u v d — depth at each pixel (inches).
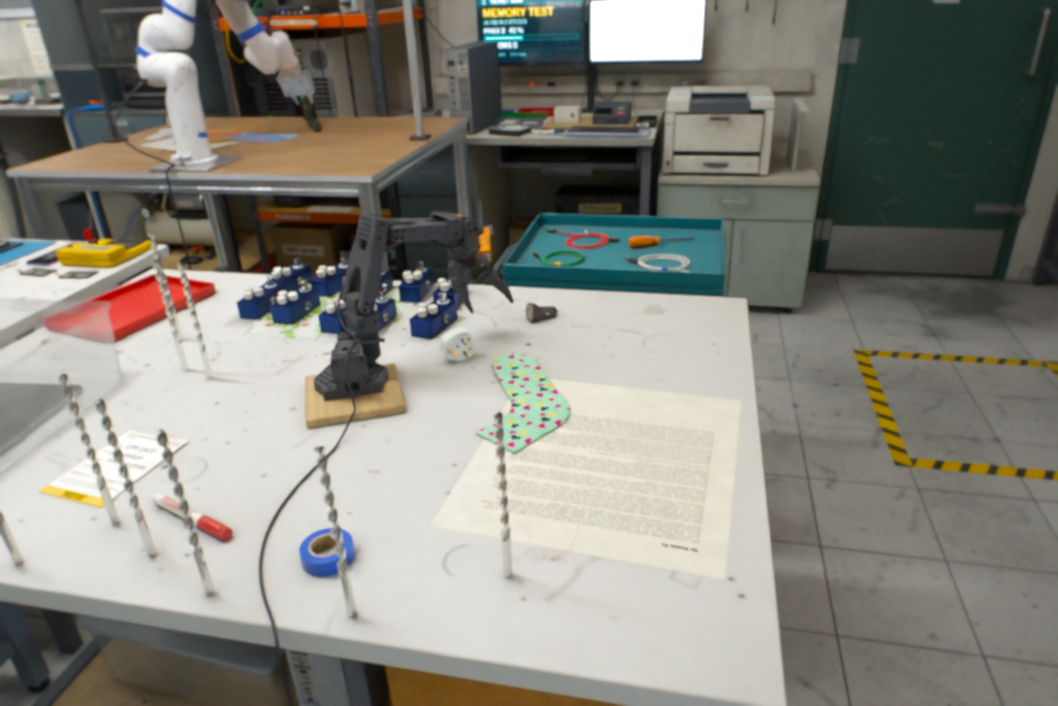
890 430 94.73
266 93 134.07
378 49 119.37
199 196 147.50
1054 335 116.71
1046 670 62.11
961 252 136.95
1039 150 126.97
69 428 42.26
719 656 26.57
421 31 139.38
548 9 127.28
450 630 28.09
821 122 132.44
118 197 150.19
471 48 116.37
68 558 32.49
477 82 120.19
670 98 117.51
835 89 129.52
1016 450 89.92
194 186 88.56
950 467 87.36
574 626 28.04
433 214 46.23
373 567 31.28
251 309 54.72
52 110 135.26
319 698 47.37
